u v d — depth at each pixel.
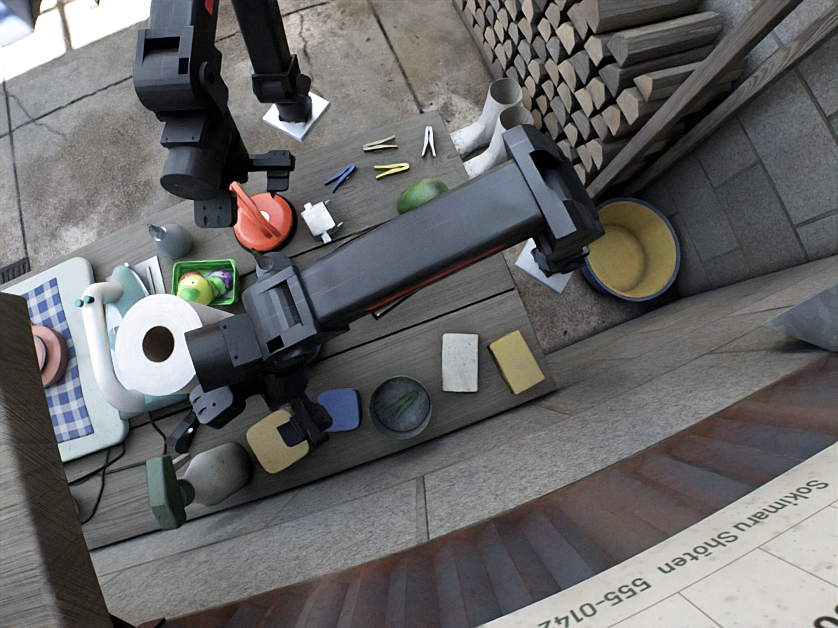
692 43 0.898
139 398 0.595
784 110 0.845
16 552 0.115
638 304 1.517
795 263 0.967
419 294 0.714
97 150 1.621
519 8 1.219
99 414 0.656
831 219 0.832
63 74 1.683
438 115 0.760
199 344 0.365
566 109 1.231
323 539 0.367
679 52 0.927
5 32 1.650
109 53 1.693
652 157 1.305
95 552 0.635
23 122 1.650
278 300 0.335
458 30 1.685
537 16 1.155
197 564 0.401
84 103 1.657
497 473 0.386
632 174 1.398
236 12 0.501
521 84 1.453
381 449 0.680
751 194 1.031
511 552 0.231
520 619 0.158
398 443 0.681
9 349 0.132
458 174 0.743
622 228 1.549
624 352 0.806
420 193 0.660
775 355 0.363
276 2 0.518
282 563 0.335
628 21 0.911
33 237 1.570
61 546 0.124
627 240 1.543
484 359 0.699
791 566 0.122
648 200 1.501
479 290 0.714
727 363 0.414
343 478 0.627
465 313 0.709
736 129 0.996
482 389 0.692
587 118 1.141
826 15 0.626
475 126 1.497
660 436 0.306
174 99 0.357
